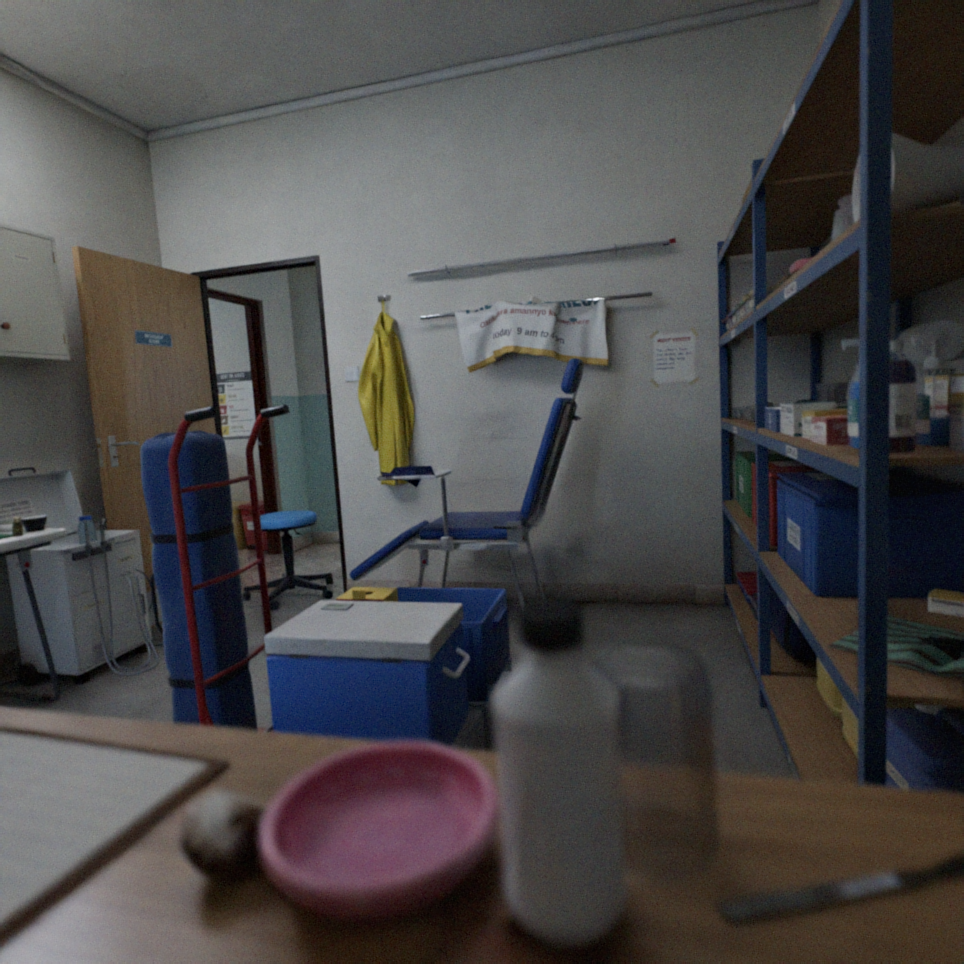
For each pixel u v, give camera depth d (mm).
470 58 3228
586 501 3422
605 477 3380
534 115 3254
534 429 3450
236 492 5697
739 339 3127
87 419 3384
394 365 3537
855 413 1227
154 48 2978
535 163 3281
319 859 323
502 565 3592
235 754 448
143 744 470
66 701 2587
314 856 326
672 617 3136
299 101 3530
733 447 3194
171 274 3651
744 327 2288
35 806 393
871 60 967
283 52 3075
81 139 3401
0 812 389
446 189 3419
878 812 347
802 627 1522
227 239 3801
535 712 258
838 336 2740
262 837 311
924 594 1570
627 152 3159
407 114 3425
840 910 283
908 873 300
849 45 1218
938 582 1560
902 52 1256
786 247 2929
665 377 3238
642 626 3038
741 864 315
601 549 3432
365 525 3788
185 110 3583
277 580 3893
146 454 1880
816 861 314
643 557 3378
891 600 1575
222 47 3003
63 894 320
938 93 1446
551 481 3196
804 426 1575
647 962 263
